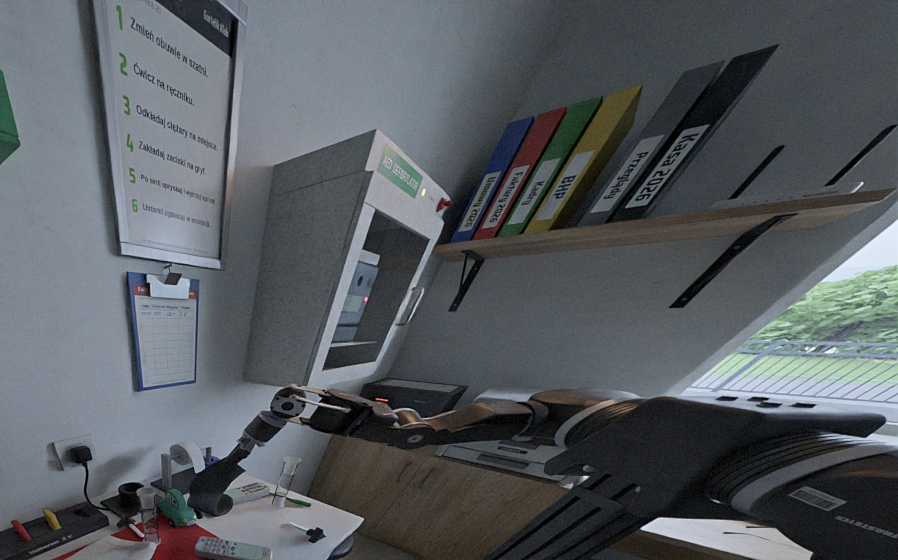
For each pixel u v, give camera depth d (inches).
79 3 12.38
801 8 27.03
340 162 19.12
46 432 21.71
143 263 19.60
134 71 14.34
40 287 16.79
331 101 21.77
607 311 41.49
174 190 18.22
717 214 28.60
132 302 20.18
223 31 15.62
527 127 33.15
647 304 39.21
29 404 19.87
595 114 31.13
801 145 29.52
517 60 33.01
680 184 34.19
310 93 20.49
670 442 12.86
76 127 14.28
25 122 13.20
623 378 43.33
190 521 23.52
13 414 19.58
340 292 23.16
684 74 26.85
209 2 14.69
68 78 13.29
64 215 15.75
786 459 10.54
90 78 13.71
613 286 40.23
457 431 18.89
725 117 29.70
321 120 22.09
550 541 18.09
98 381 22.12
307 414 48.50
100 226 17.02
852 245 32.54
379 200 20.19
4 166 13.51
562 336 45.16
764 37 28.42
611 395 16.46
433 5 22.79
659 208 35.65
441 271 50.30
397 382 57.04
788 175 30.49
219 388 31.20
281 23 17.23
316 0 17.71
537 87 36.99
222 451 38.25
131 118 15.19
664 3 30.42
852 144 28.19
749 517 12.77
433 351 56.13
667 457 12.92
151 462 30.75
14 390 18.83
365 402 18.98
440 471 50.64
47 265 16.45
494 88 33.12
